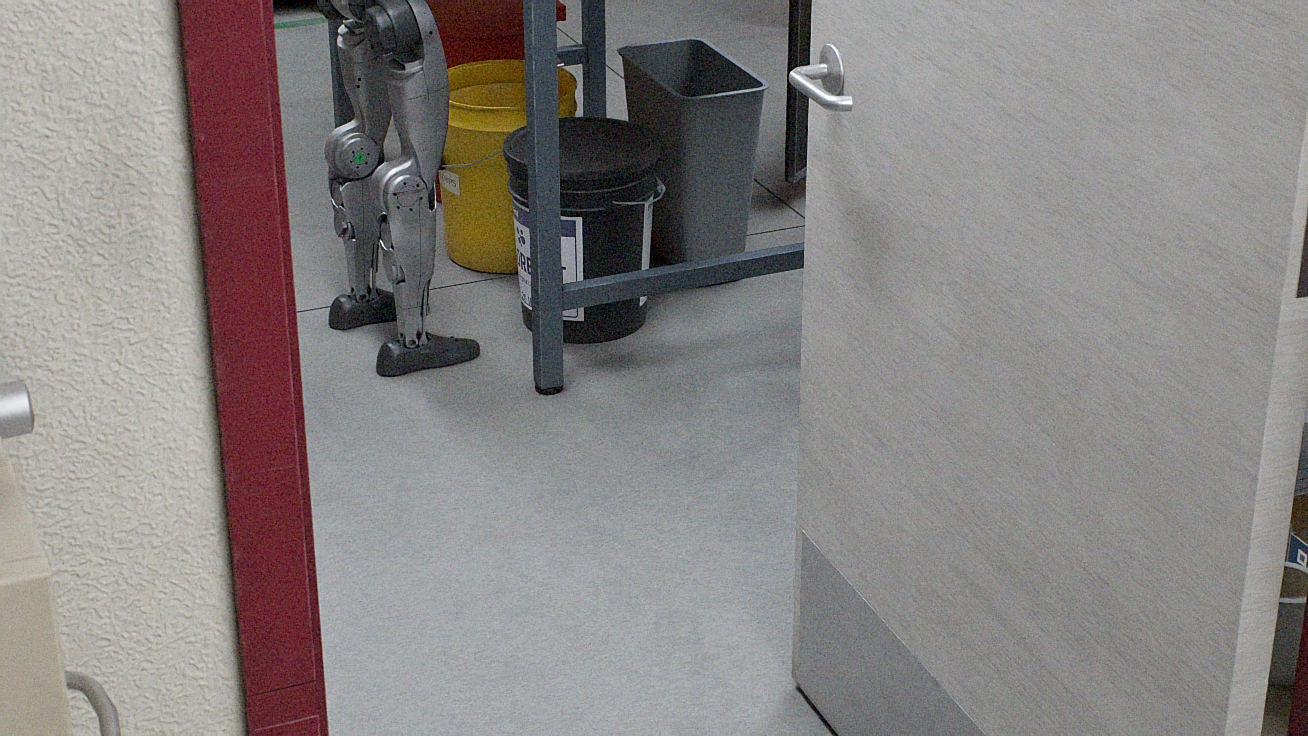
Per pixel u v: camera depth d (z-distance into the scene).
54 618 1.069
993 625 2.664
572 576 3.585
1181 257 2.165
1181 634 2.275
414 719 3.234
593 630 3.443
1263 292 2.050
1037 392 2.473
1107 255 2.291
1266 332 2.055
